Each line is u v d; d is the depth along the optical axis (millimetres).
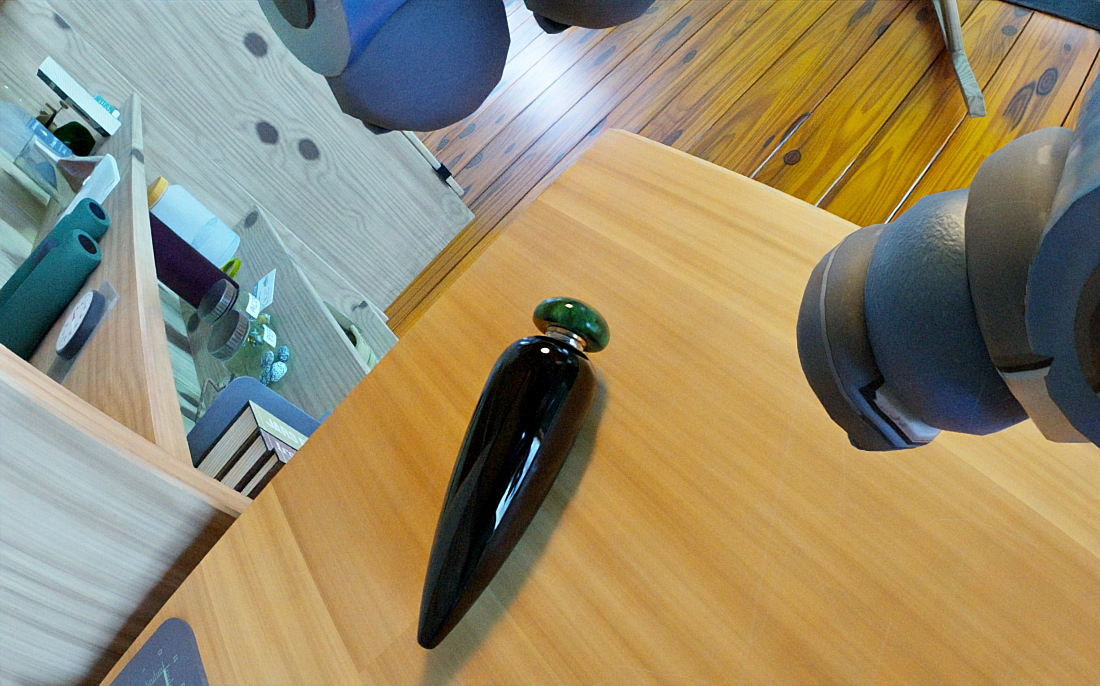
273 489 209
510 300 198
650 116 1549
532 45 2066
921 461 114
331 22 58
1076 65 979
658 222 184
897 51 1255
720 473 136
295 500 200
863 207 1107
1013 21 1119
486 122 1923
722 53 1549
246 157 1305
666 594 128
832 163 1194
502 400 145
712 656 116
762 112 1365
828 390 65
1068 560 88
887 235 59
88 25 988
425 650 148
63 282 441
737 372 147
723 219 173
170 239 1006
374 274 1605
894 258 55
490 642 141
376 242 1568
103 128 873
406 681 146
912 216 56
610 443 154
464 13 62
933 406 54
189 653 185
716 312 158
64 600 219
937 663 93
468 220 1675
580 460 156
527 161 1700
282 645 171
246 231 1265
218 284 935
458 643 145
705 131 1424
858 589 109
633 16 83
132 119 832
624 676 123
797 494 125
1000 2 1165
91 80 1015
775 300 151
